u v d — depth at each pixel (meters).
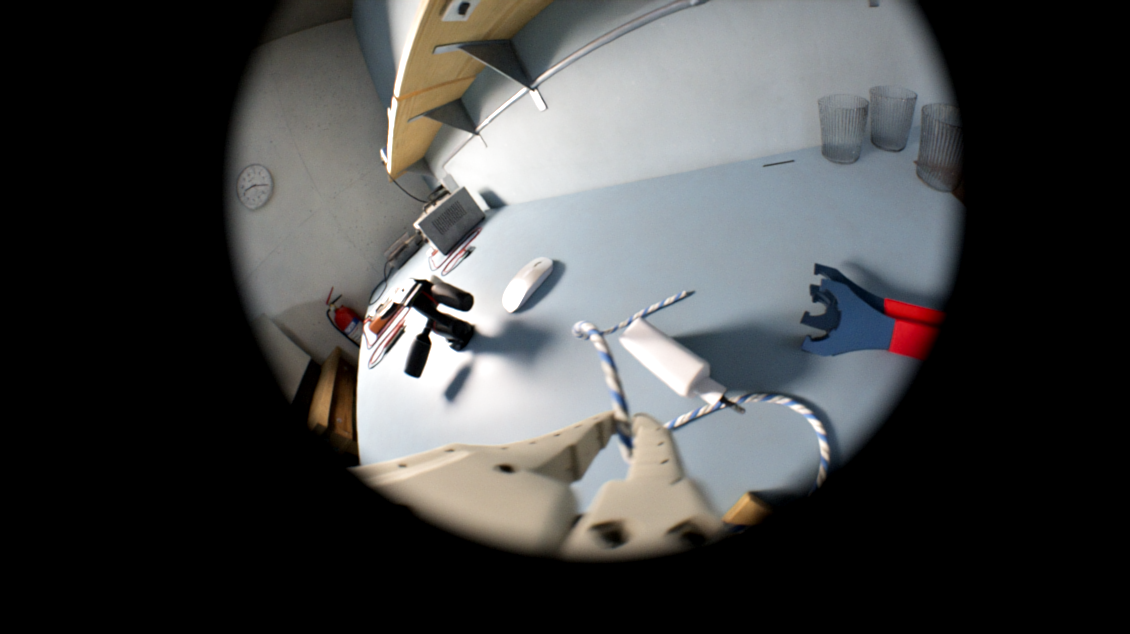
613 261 0.280
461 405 0.132
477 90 0.504
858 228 0.107
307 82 0.386
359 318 0.535
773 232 0.183
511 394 0.144
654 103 0.356
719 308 0.153
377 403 0.113
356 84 0.709
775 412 0.054
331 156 0.598
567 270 0.304
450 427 0.103
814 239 0.141
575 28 0.321
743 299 0.146
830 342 0.057
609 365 0.069
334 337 0.386
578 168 0.524
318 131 0.510
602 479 0.055
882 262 0.066
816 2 0.121
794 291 0.119
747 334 0.118
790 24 0.169
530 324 0.232
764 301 0.132
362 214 0.759
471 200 0.726
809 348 0.066
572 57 0.352
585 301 0.236
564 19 0.316
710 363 0.114
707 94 0.305
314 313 0.334
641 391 0.118
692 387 0.074
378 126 0.883
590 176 0.524
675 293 0.193
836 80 0.169
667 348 0.101
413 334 0.276
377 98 0.861
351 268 0.629
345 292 0.552
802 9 0.143
